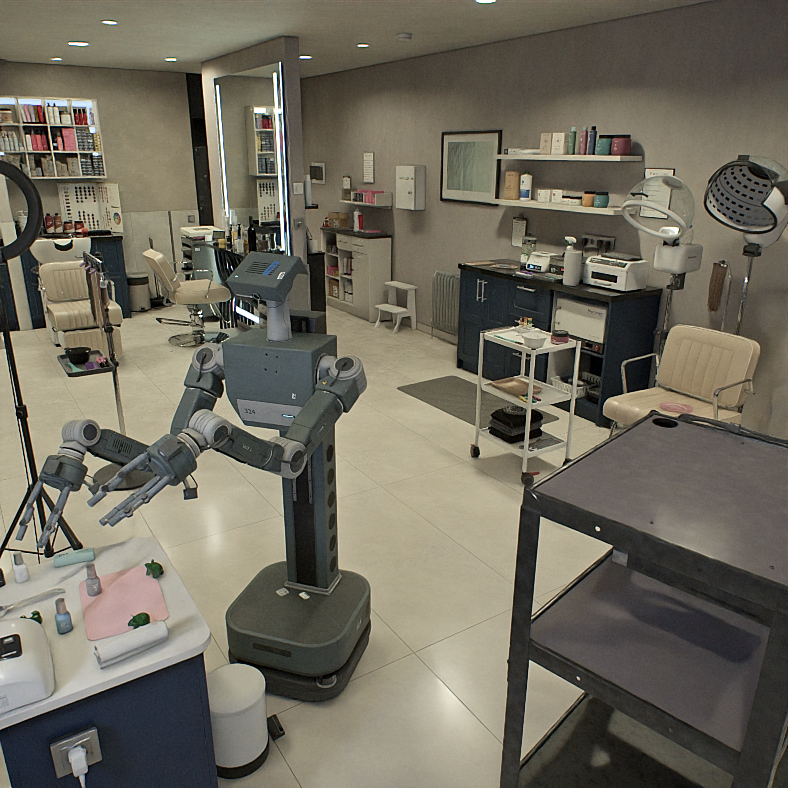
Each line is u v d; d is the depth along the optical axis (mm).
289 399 1989
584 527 1403
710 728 1360
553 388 3926
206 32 5076
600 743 1905
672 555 1282
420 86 6350
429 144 6392
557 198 5051
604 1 3972
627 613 1696
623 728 1955
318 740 2150
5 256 2419
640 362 4654
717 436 1778
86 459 4095
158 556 1765
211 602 2804
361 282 7350
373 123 7122
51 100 7025
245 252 6132
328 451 2296
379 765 2063
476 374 5691
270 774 2032
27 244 2424
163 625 1441
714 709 1406
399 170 6653
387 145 6978
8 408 4897
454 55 5878
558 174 5139
